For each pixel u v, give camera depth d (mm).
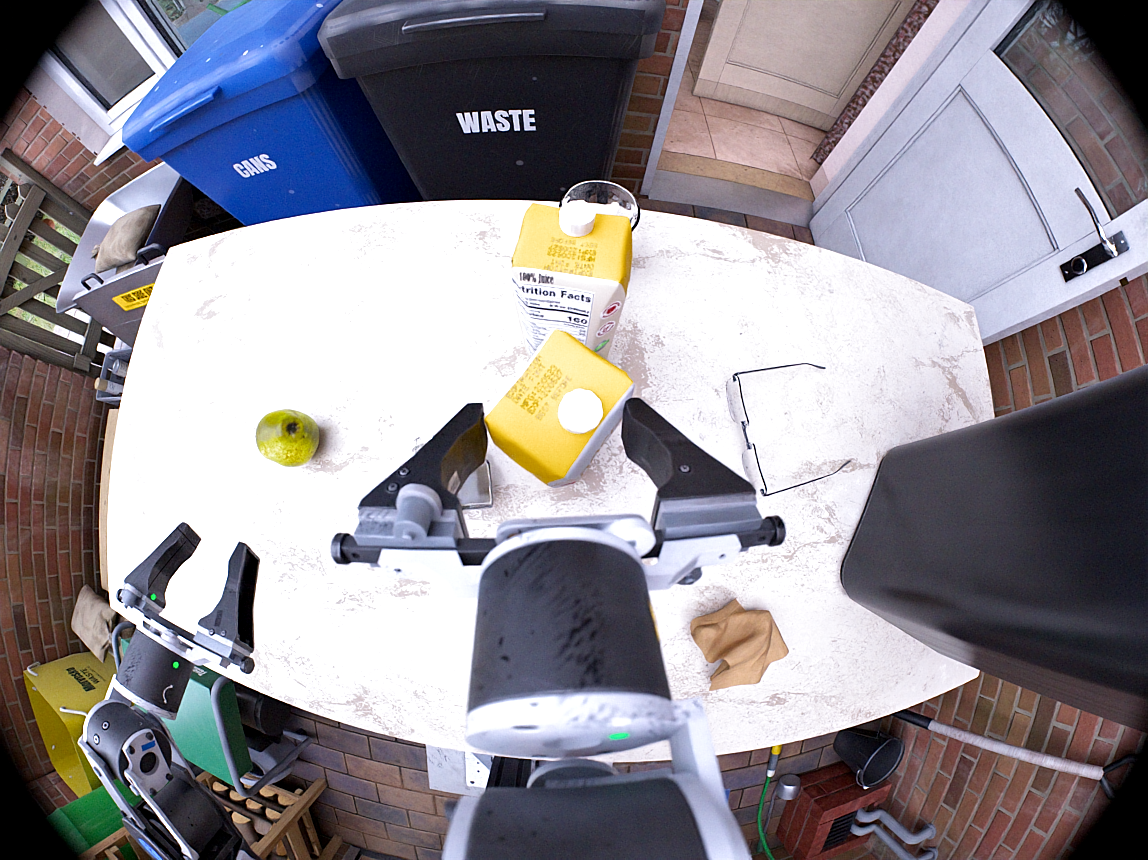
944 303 440
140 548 339
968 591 184
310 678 332
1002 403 708
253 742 736
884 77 782
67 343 784
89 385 920
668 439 173
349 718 327
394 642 346
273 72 295
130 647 133
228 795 650
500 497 374
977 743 465
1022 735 386
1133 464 72
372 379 389
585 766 82
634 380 397
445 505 138
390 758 954
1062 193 273
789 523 378
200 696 584
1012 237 450
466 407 196
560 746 86
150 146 310
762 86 1283
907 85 627
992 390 746
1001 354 701
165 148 333
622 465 383
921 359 419
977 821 362
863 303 428
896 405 406
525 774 441
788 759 984
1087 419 119
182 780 125
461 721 334
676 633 358
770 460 389
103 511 931
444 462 162
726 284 420
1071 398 139
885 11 652
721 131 1393
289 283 406
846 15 761
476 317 403
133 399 373
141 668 129
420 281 409
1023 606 130
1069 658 81
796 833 804
